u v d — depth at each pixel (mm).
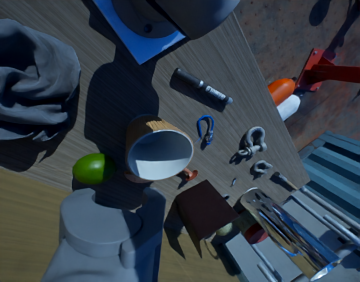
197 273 479
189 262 491
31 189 310
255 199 566
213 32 305
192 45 304
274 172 607
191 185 492
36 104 261
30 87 231
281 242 471
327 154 1892
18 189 293
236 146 474
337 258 408
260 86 399
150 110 339
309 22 1263
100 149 345
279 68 1379
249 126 452
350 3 1298
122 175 394
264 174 554
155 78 311
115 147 353
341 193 1630
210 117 386
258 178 591
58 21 233
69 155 329
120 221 133
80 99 288
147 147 358
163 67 306
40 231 267
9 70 215
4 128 241
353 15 1360
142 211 150
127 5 226
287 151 569
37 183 328
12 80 230
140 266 111
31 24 226
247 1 1051
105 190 399
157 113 347
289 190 716
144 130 247
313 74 1458
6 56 227
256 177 584
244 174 552
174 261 446
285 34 1246
